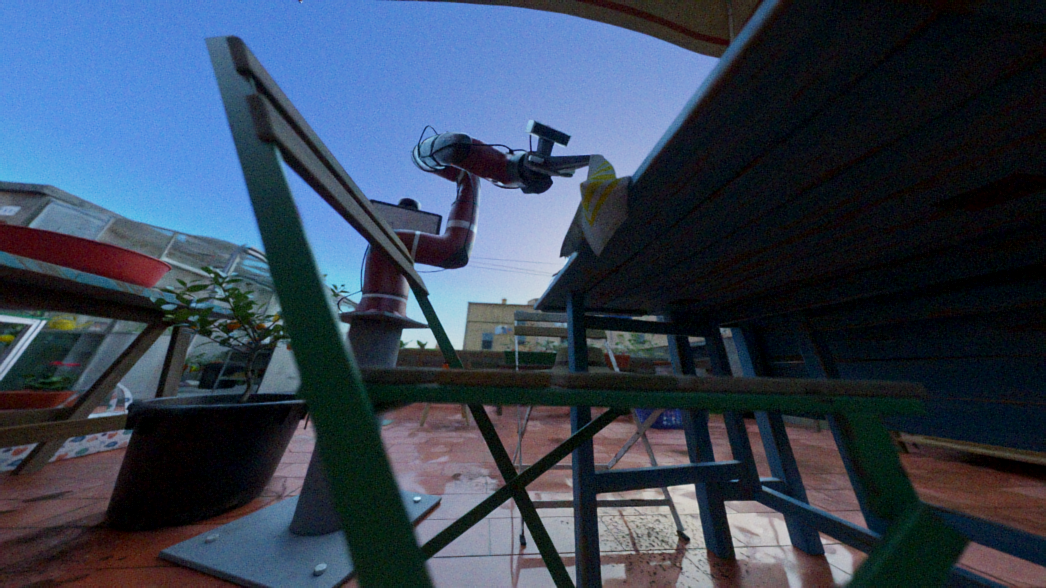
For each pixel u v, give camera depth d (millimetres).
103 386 978
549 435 1608
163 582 456
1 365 1790
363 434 114
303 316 134
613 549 575
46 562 494
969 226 325
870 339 561
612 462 961
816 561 555
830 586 489
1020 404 402
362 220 298
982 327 435
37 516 637
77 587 441
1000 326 420
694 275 506
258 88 219
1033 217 304
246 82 205
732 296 631
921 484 995
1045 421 383
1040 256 311
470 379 148
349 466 110
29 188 2873
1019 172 241
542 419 2152
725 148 224
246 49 219
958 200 278
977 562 567
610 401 146
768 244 382
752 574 513
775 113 193
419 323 838
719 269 480
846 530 452
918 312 429
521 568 512
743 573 515
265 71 239
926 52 155
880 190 268
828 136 210
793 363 699
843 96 181
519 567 515
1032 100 180
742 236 362
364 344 738
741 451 592
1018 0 124
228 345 827
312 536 572
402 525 103
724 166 243
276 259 146
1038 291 337
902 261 416
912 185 263
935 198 278
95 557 510
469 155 578
